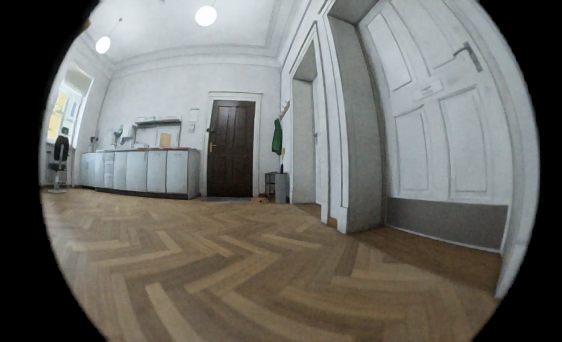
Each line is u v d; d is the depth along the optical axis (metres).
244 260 0.638
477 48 0.210
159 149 2.075
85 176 1.484
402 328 0.181
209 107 2.923
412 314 0.213
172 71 2.679
